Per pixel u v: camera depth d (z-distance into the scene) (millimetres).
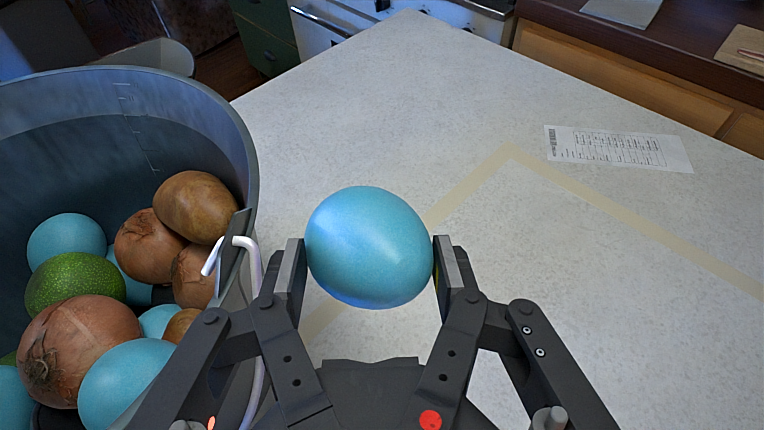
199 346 130
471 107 630
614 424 108
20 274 364
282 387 112
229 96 2192
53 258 299
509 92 649
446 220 498
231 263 193
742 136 711
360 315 426
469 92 653
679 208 493
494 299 431
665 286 431
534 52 913
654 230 475
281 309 143
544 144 572
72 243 341
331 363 127
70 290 290
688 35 723
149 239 342
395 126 610
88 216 388
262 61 2021
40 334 244
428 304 431
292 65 1811
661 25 747
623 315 413
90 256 313
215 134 297
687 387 368
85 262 304
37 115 322
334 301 437
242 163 261
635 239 469
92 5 2987
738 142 721
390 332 413
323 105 649
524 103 630
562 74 673
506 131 592
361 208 175
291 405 107
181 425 108
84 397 212
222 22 2427
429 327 415
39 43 1828
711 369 376
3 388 256
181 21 2229
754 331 396
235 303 232
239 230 199
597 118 602
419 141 587
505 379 380
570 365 123
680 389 367
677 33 728
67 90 318
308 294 444
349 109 640
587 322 410
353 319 424
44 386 239
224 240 186
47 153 340
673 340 395
